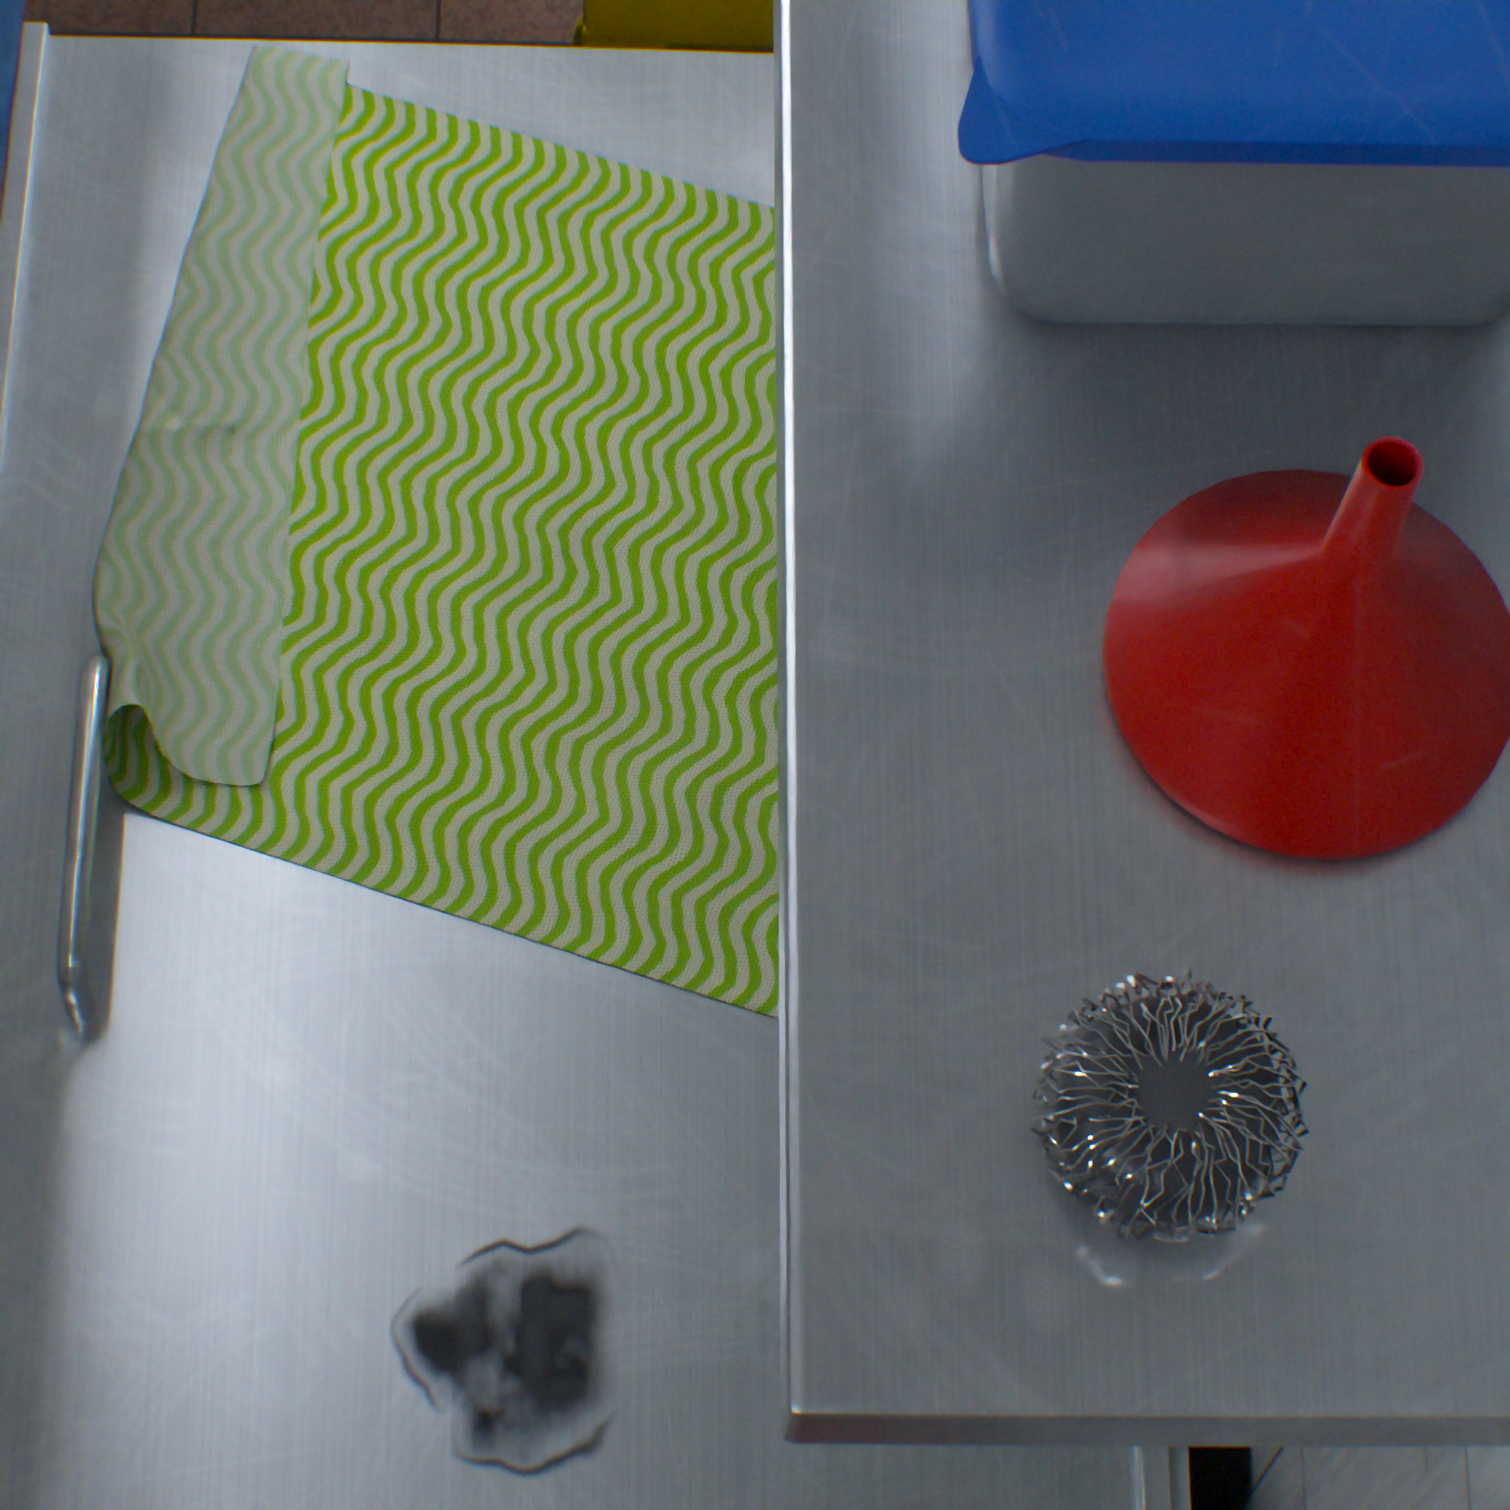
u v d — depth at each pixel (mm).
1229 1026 1012
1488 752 1070
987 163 1017
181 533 1888
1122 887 1061
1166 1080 1003
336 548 1891
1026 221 1088
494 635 1875
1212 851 1067
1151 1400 997
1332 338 1143
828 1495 1699
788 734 1076
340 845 1822
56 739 1839
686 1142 1768
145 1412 1698
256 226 1967
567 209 1985
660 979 1801
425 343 1945
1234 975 1051
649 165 2002
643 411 1935
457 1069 1778
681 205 1990
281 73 2007
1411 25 1044
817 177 1158
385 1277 1732
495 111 2011
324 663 1863
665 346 1952
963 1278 1009
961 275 1145
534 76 2022
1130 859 1065
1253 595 1047
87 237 1964
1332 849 1060
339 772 1839
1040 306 1128
